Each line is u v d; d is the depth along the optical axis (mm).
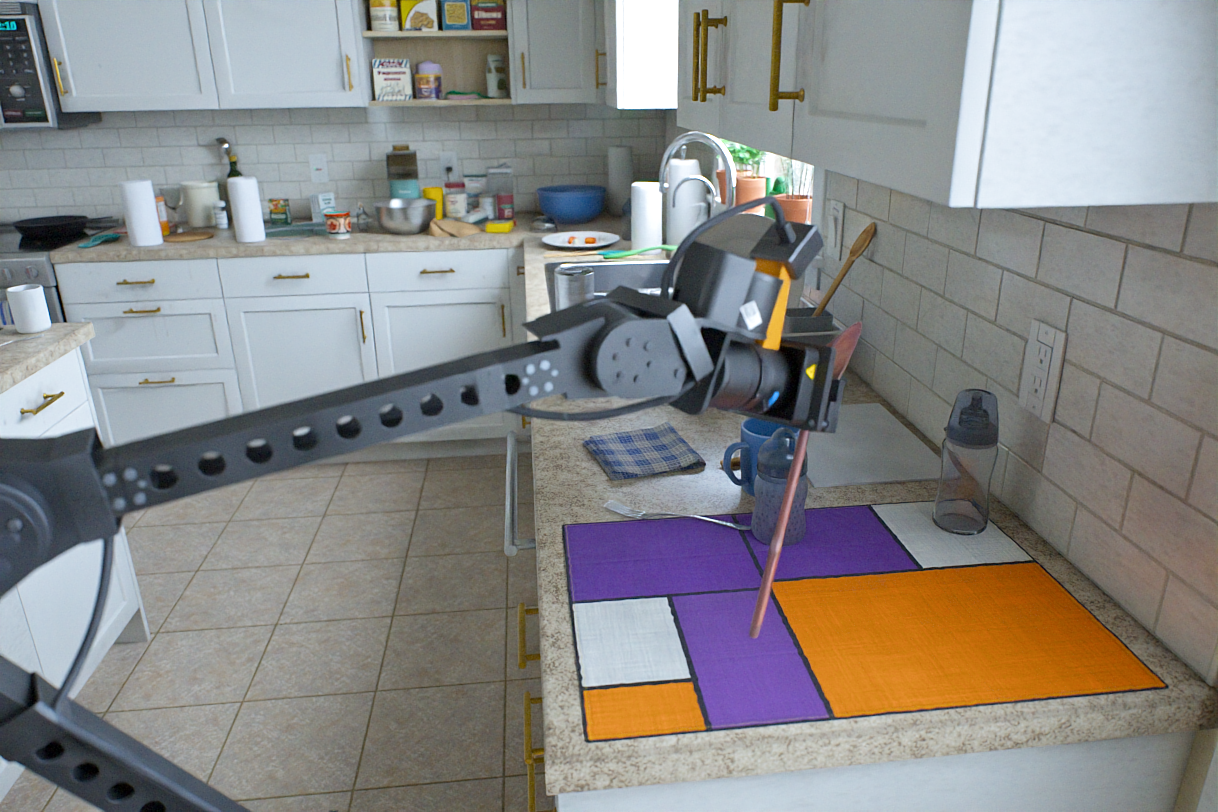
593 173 3726
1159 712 797
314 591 2619
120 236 3281
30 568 462
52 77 3071
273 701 2155
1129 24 592
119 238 3239
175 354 3181
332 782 1904
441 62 3500
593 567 1021
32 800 1860
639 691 814
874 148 750
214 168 3543
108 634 2172
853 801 818
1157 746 840
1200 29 598
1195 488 817
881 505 1161
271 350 3217
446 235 3181
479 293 3224
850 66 815
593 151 3693
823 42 883
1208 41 602
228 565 2765
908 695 805
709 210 2904
